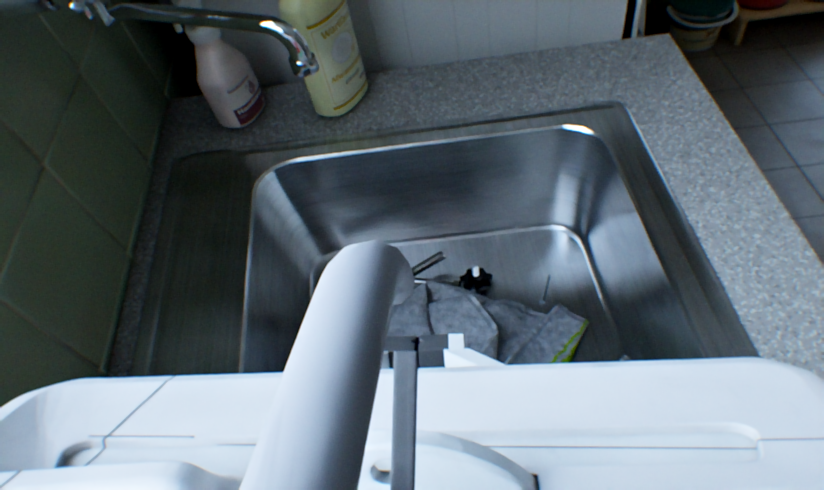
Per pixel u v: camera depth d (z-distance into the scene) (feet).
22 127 1.815
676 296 1.953
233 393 0.577
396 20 2.802
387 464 0.468
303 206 2.727
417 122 2.605
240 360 1.974
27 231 1.754
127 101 2.499
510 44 2.957
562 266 2.808
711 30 7.056
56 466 0.478
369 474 0.409
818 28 7.326
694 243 2.054
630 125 2.436
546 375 0.576
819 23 7.383
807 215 5.661
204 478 0.413
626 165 2.312
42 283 1.777
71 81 2.119
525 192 2.777
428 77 2.788
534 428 0.492
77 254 1.971
